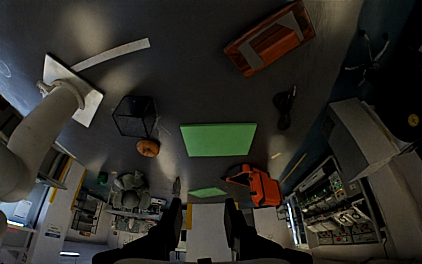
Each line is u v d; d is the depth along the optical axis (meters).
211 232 1.141
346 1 0.137
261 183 0.529
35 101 0.280
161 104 0.352
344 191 1.713
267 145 0.511
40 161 0.184
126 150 0.523
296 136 0.471
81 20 0.161
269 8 0.180
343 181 1.802
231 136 0.447
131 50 0.233
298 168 2.743
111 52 0.228
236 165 0.630
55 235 1.251
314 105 0.355
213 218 1.224
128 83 0.294
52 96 0.219
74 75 0.242
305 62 0.257
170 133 0.445
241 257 0.064
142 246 0.071
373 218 1.261
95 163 0.628
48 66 0.204
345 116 1.158
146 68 0.270
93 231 4.657
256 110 0.375
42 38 0.156
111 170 0.690
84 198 4.704
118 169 0.674
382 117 0.645
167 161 0.592
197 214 1.262
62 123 0.246
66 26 0.159
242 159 0.588
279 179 3.189
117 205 0.568
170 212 0.101
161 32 0.214
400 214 0.863
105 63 0.245
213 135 0.442
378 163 0.815
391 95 0.520
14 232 0.657
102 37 0.200
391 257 0.864
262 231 5.301
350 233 1.671
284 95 0.327
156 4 0.172
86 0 0.136
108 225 5.716
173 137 0.462
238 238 0.085
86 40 0.195
